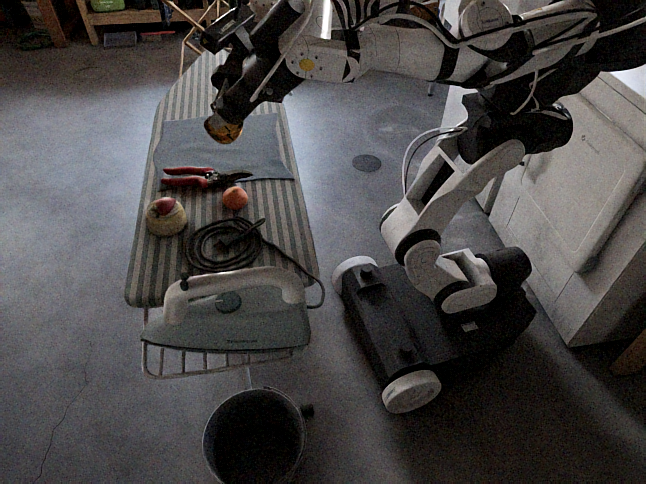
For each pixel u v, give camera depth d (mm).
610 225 1402
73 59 3458
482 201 2252
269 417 1435
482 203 2254
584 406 1590
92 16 3493
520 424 1542
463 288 1521
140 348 1726
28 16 3997
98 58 3476
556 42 652
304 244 895
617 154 1335
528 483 1413
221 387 1621
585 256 1518
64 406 1564
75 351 1713
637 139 1299
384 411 1567
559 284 1726
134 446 1474
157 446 1475
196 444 1481
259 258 868
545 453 1477
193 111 1243
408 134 2793
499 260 1585
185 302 685
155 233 899
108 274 1979
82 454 1455
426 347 1552
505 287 1605
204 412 1556
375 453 1469
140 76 3279
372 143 2718
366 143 2717
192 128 1181
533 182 1765
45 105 2975
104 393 1599
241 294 731
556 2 721
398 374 1473
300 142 2715
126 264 2021
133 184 2415
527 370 1684
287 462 1433
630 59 748
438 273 1450
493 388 1632
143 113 2922
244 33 736
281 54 649
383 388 1550
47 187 2388
